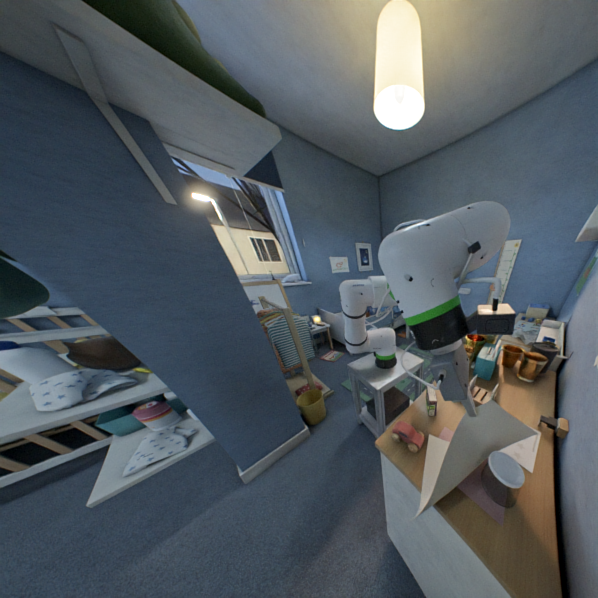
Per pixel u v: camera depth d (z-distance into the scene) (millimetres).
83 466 1291
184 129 601
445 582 528
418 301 250
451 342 264
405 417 575
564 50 1326
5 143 516
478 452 404
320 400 1366
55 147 540
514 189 1794
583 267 1687
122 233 604
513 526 362
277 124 1811
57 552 985
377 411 1025
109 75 484
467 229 252
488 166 1863
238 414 950
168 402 1039
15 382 1388
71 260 575
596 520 306
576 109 1493
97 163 567
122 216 598
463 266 275
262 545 890
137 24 455
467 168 1974
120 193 590
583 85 1460
